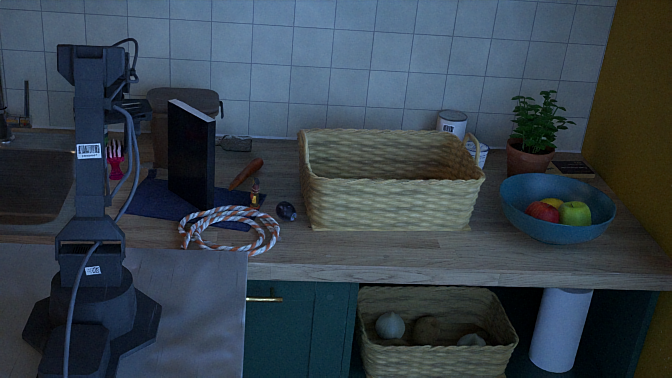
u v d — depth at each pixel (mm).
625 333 1867
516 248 1706
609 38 2064
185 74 2020
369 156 1908
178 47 1988
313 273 1591
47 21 1934
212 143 1652
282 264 1576
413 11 1994
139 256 1493
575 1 2015
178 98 1873
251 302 1668
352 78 2060
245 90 2052
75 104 1198
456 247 1688
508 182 1814
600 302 2002
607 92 2063
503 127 2156
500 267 1631
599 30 2054
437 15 2003
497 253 1680
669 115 1757
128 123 1238
